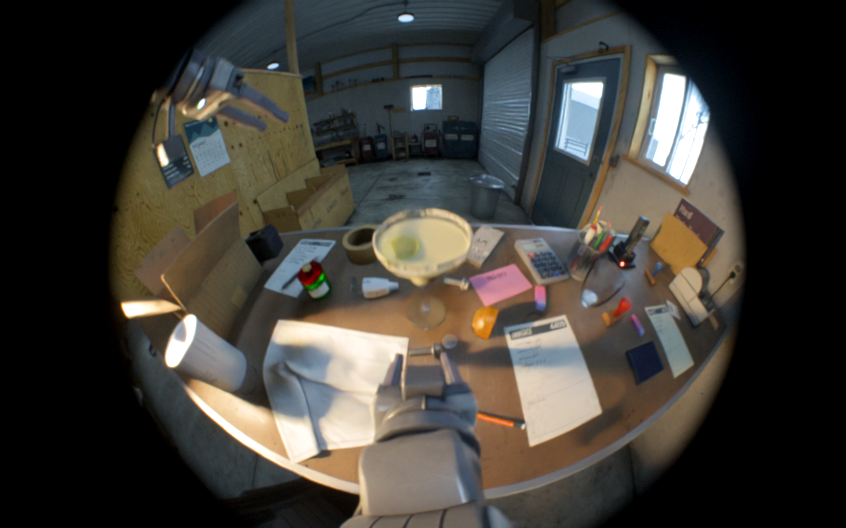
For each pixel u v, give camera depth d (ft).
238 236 1.071
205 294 0.728
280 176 4.826
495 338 0.973
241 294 1.099
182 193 1.561
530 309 1.092
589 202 3.881
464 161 15.379
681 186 1.099
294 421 0.586
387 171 13.490
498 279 1.284
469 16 5.154
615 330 0.859
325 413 0.655
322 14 3.440
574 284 1.207
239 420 0.486
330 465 0.460
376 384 0.775
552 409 0.620
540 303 1.089
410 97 13.124
